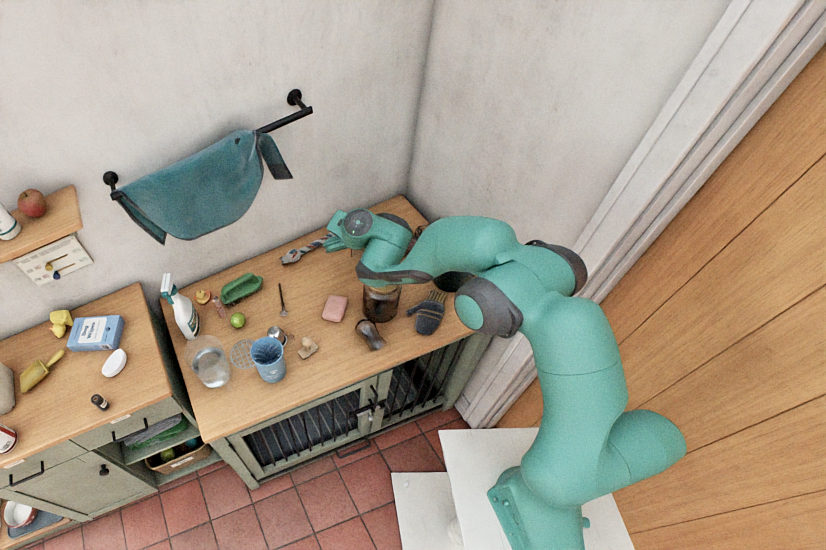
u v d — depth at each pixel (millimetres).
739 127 635
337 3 990
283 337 1312
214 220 1237
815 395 706
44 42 875
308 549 1694
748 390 799
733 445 865
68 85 949
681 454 696
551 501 726
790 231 653
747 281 731
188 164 1076
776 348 731
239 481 1901
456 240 793
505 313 703
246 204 1207
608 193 807
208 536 1813
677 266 829
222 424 1245
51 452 1303
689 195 748
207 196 1159
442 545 1580
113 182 1129
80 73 938
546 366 697
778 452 792
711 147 673
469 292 735
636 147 749
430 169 1351
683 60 638
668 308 879
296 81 1103
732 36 565
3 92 921
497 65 955
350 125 1257
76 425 1228
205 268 1533
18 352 1437
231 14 940
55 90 949
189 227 1216
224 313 1435
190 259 1476
